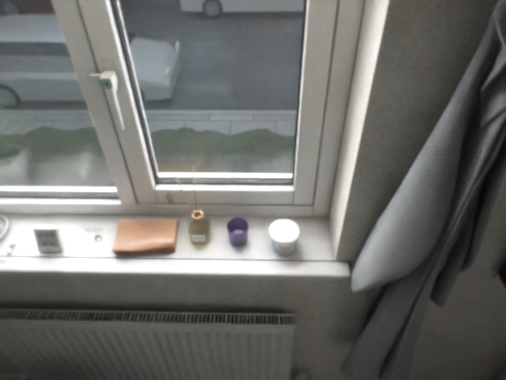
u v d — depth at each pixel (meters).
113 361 1.449
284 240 1.095
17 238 1.199
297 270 1.105
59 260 1.141
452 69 0.729
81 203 1.228
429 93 0.763
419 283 0.932
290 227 1.126
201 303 1.303
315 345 1.482
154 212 1.243
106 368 1.503
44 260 1.141
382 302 1.079
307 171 1.113
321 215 1.232
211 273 1.105
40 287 1.265
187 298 1.284
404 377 1.251
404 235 0.852
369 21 0.771
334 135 1.026
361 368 1.260
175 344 1.345
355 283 1.067
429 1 0.650
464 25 0.675
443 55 0.711
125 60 0.927
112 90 0.914
